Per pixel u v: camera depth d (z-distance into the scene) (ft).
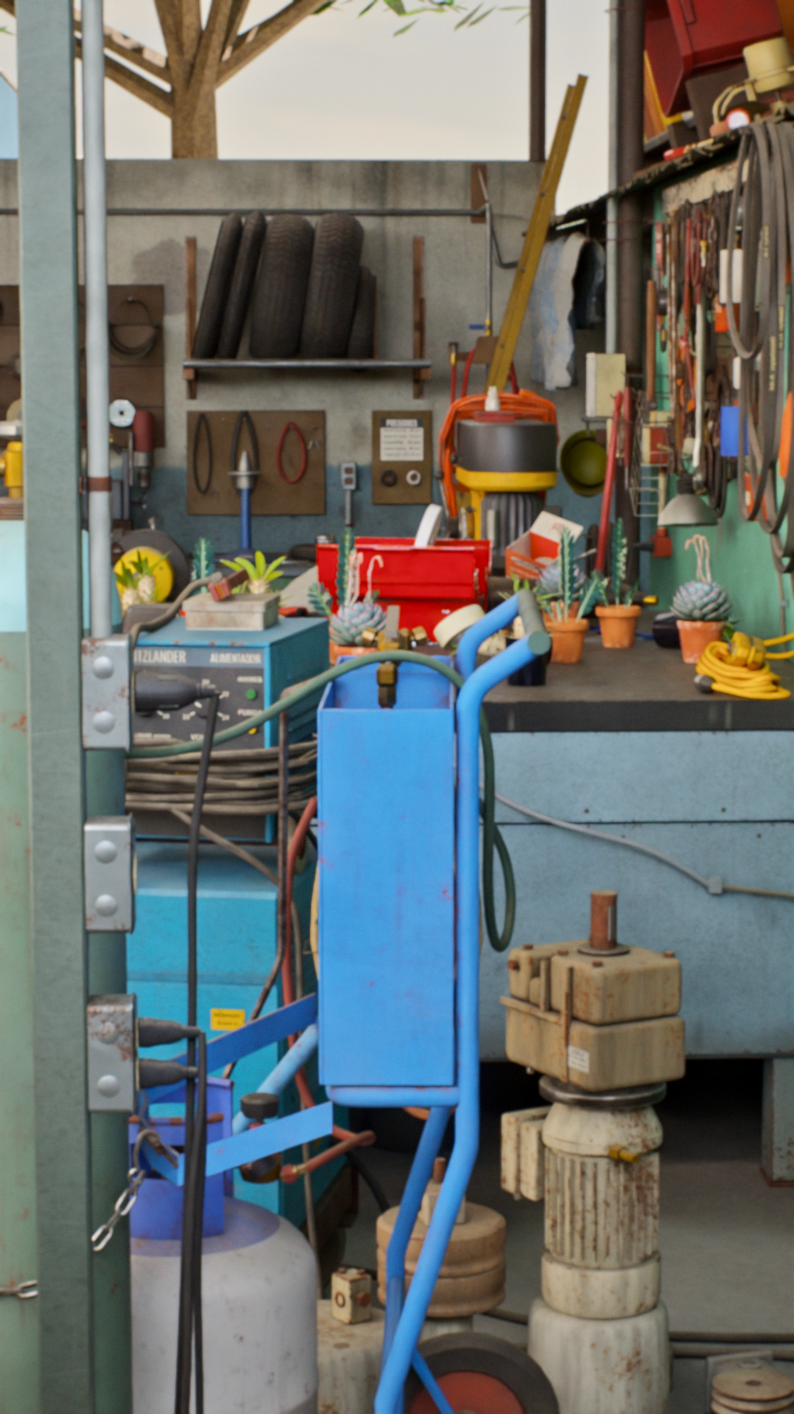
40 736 8.499
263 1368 11.588
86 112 8.340
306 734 14.523
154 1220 11.629
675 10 25.917
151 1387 11.454
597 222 33.854
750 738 17.569
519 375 35.847
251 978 13.682
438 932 10.393
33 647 8.466
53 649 8.470
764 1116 18.206
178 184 35.338
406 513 35.983
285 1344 11.669
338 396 35.759
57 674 8.480
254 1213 11.985
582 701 17.469
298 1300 11.729
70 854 8.547
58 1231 8.686
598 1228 13.392
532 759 17.513
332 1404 13.007
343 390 35.754
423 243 35.567
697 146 22.362
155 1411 11.465
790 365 17.117
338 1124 15.155
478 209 35.203
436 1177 13.755
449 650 20.568
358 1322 13.382
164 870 14.252
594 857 17.631
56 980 8.591
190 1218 8.711
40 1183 8.665
